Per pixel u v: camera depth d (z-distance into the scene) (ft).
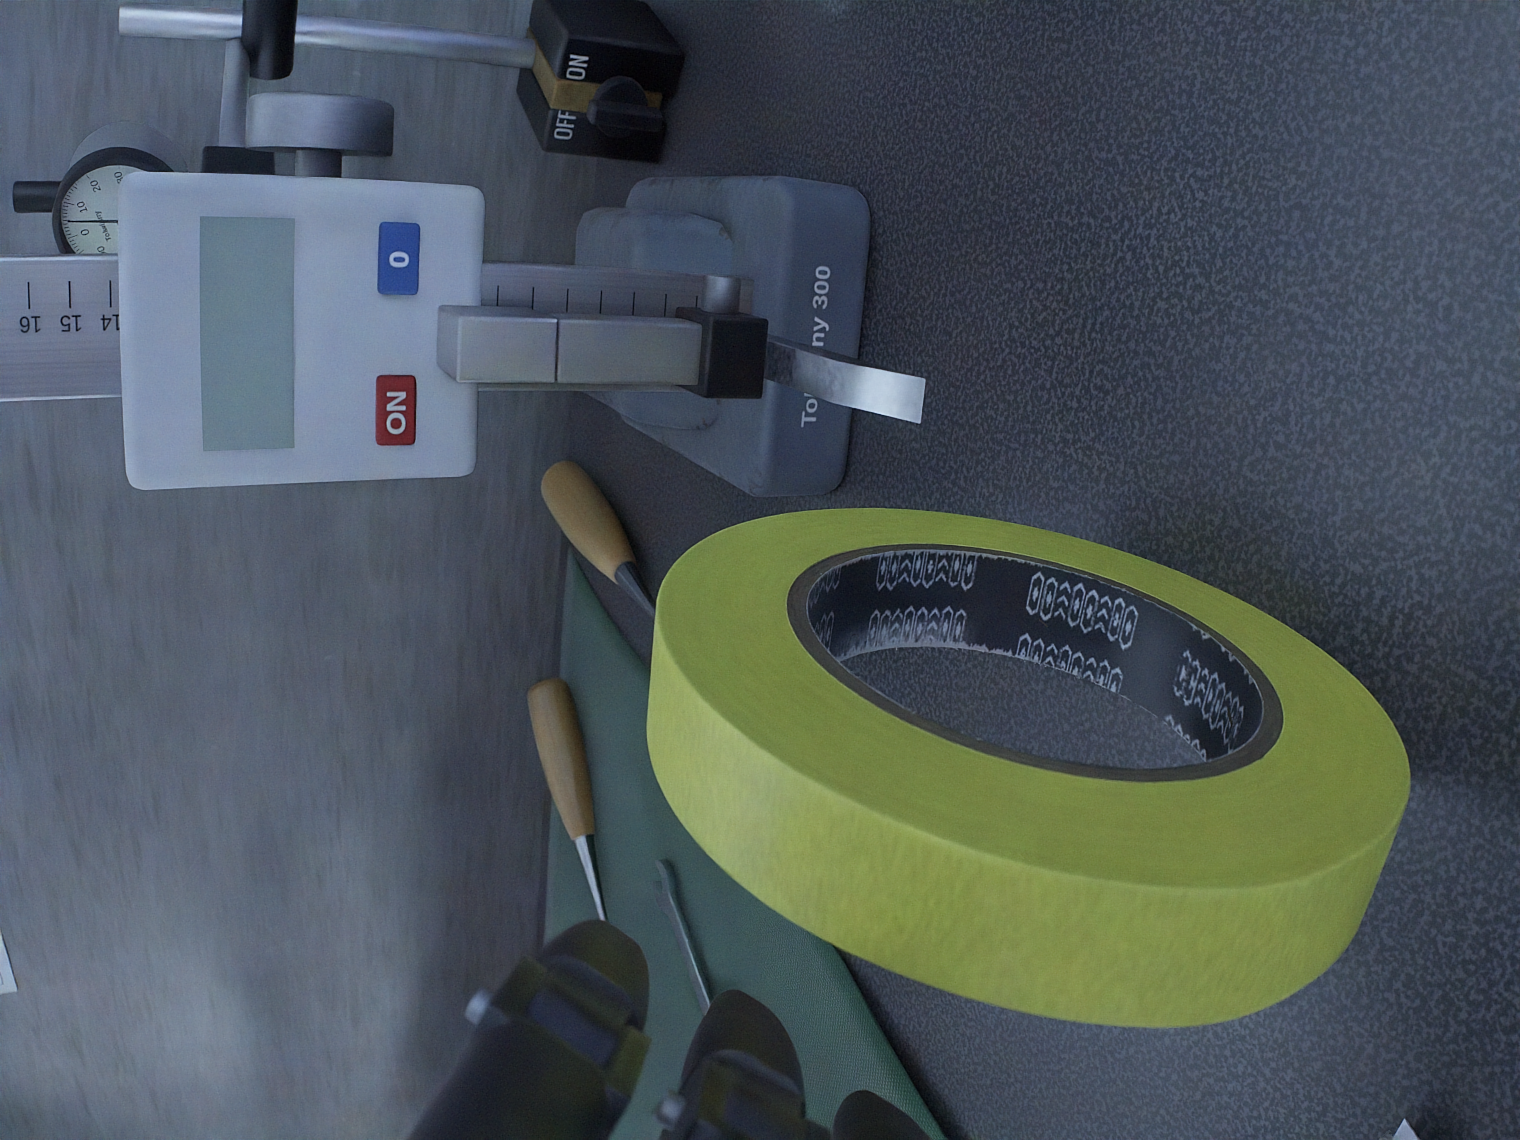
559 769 1.789
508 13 1.681
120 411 1.622
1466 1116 0.495
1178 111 0.653
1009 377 0.827
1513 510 0.475
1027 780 0.399
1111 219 0.717
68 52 1.360
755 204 0.977
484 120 1.741
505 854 2.428
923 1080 0.979
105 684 1.787
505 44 1.340
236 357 0.715
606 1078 0.259
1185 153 0.652
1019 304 0.811
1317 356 0.578
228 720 1.946
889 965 0.379
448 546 2.042
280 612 1.917
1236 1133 0.644
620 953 0.352
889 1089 1.007
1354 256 0.549
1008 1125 0.864
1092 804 0.387
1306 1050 0.596
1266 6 0.581
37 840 1.823
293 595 1.918
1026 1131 0.843
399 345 0.777
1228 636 0.575
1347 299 0.556
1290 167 0.581
